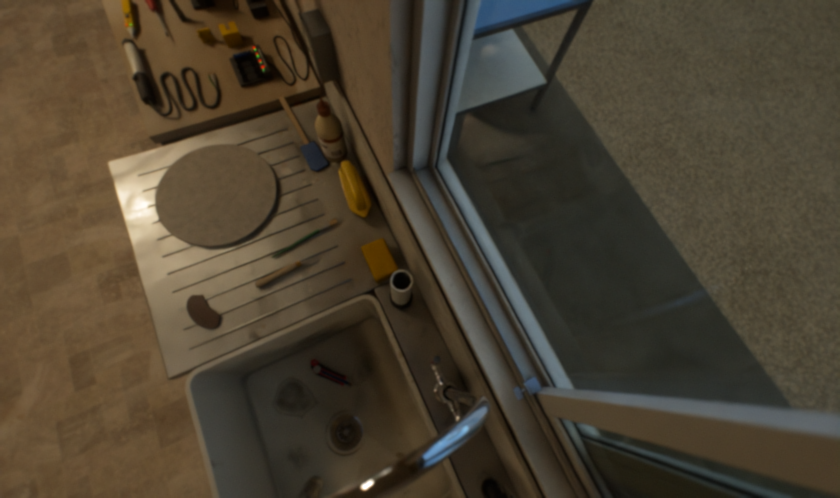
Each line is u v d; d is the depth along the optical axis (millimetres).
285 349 969
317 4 707
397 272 708
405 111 533
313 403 1028
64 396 1527
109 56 2062
